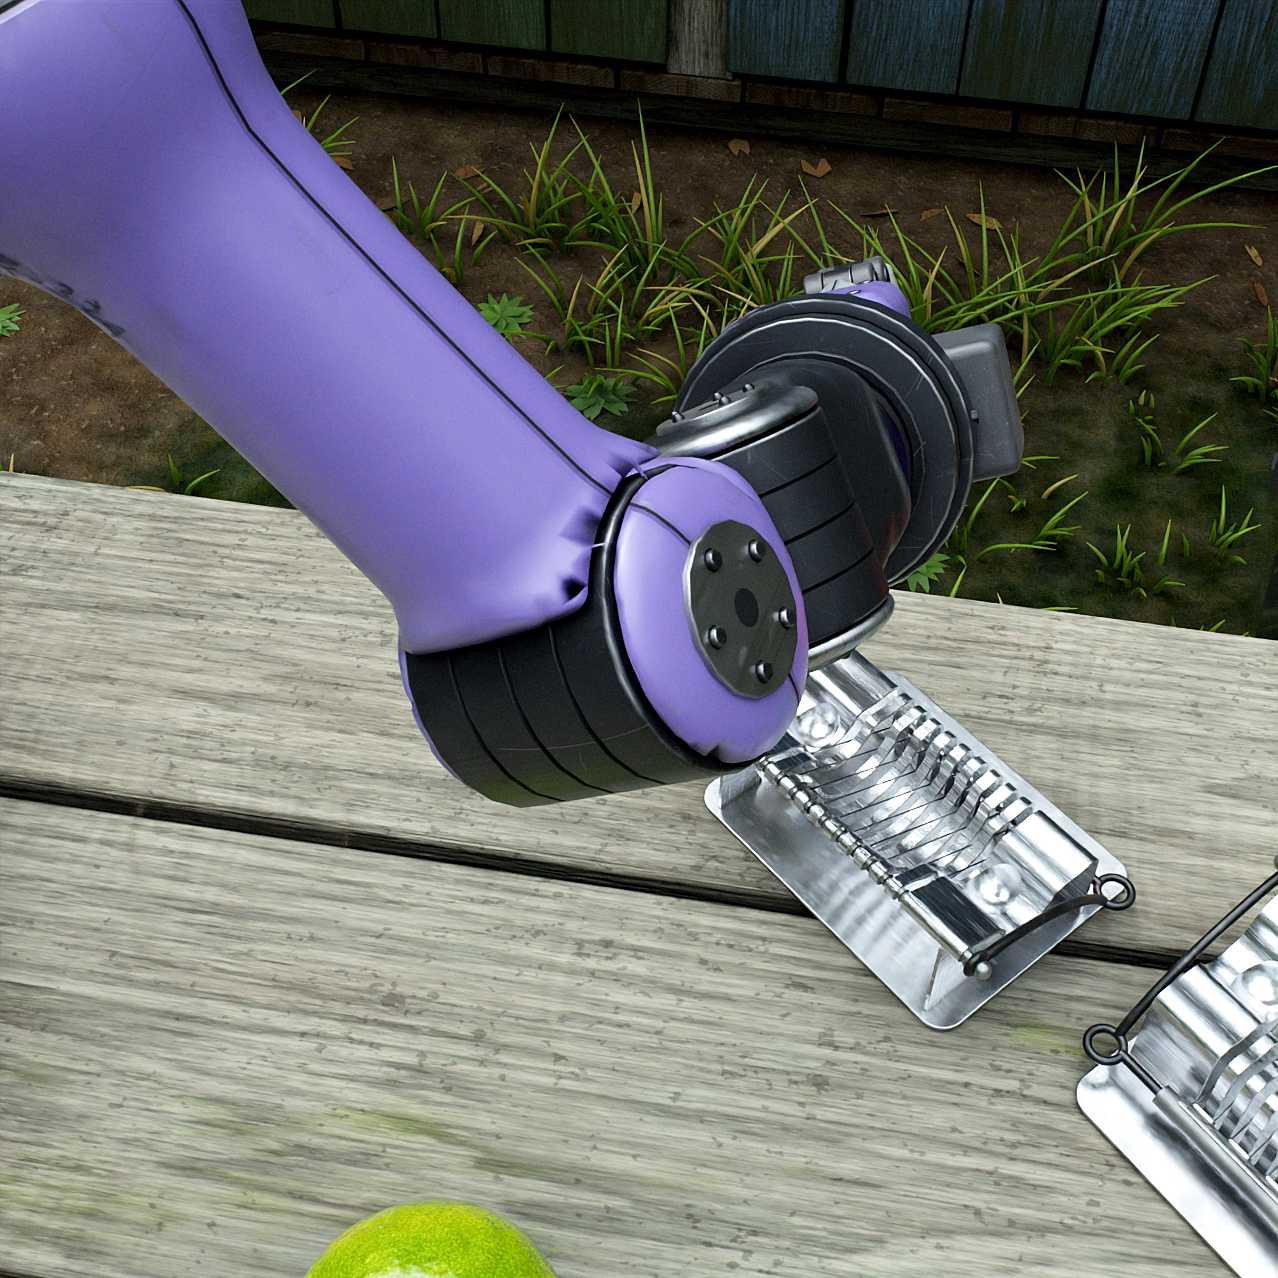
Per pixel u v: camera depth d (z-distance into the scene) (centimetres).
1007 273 193.6
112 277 22.6
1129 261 190.6
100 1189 45.1
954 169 207.2
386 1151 46.1
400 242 24.4
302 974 49.5
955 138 207.3
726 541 26.1
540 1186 45.5
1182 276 194.3
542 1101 47.1
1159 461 173.5
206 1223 44.6
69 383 176.8
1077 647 58.7
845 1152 46.4
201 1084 47.2
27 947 49.9
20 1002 48.7
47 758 54.3
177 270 22.6
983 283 185.4
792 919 51.2
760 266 190.9
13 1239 44.2
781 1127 46.8
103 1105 46.7
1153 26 185.5
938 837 51.3
